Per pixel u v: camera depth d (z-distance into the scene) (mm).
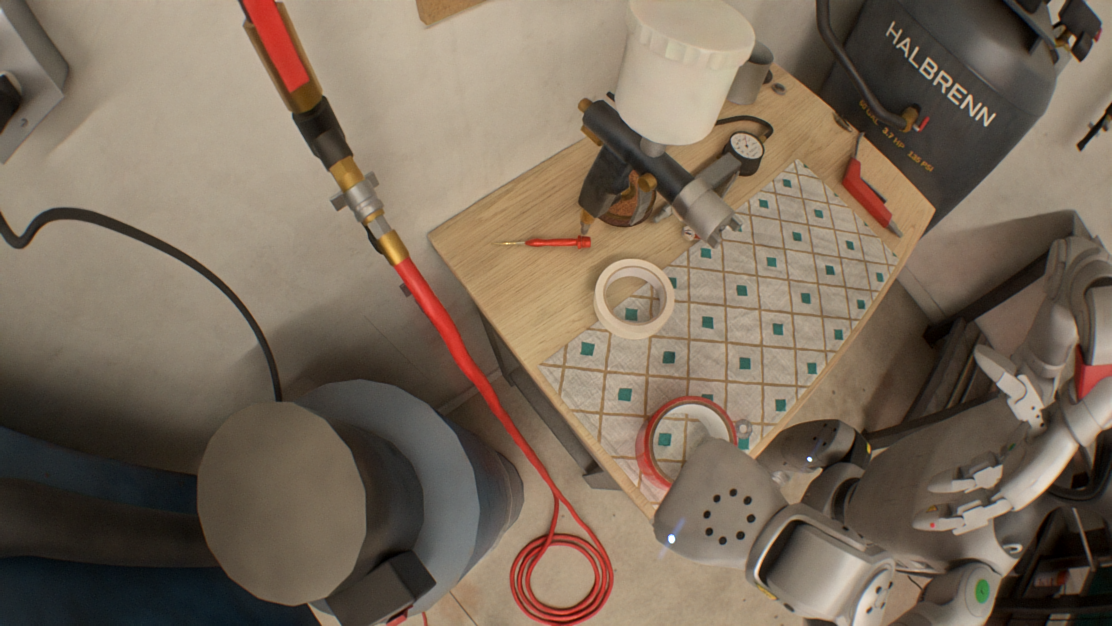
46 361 293
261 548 272
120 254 314
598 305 565
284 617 430
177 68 251
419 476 457
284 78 236
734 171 667
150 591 259
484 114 538
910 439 460
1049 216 802
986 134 581
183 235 362
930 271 1402
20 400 277
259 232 436
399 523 357
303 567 268
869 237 634
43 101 148
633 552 1210
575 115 661
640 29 270
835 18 1022
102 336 347
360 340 747
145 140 269
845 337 562
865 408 1359
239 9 255
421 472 459
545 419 1226
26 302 243
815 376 541
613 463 507
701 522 257
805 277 604
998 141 578
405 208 577
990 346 1176
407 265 340
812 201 663
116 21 185
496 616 1129
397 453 444
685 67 274
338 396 495
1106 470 116
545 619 1124
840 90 880
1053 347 250
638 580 1170
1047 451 164
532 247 633
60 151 208
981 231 1102
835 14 999
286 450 308
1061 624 641
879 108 645
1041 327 267
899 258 617
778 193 670
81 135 217
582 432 525
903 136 740
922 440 423
